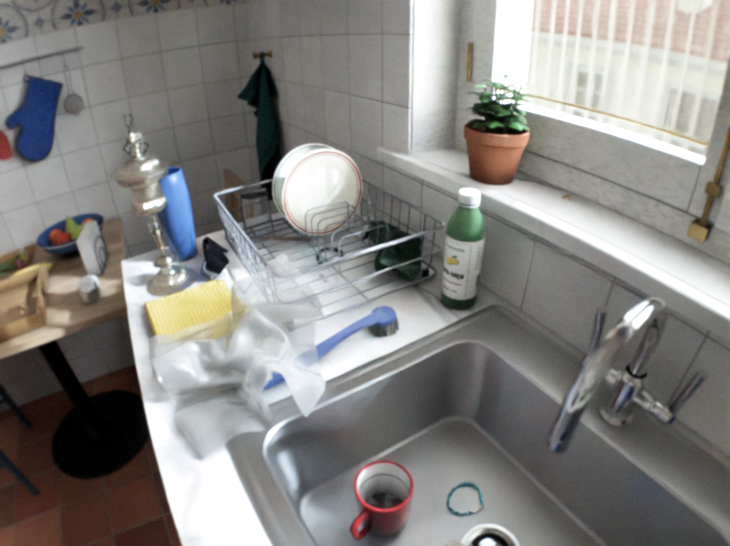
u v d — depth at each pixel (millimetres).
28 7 975
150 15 1234
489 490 610
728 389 431
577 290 612
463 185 726
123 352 1784
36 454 1351
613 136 592
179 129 1506
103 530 1139
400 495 588
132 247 1607
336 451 608
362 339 667
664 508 422
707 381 456
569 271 615
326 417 565
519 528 551
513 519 565
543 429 583
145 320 700
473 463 654
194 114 1512
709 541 369
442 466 652
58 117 1215
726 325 400
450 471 643
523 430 621
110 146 1378
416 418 688
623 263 504
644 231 578
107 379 1746
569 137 662
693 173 501
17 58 1034
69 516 1157
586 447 519
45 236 1255
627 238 557
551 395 559
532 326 684
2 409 1502
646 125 547
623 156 589
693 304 432
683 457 448
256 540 388
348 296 725
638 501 455
